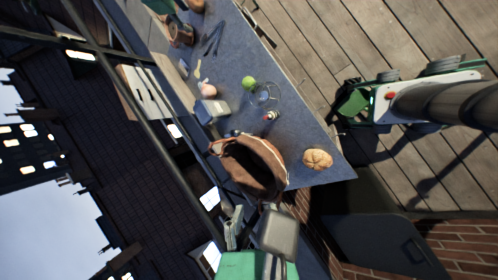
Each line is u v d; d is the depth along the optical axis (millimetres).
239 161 585
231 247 135
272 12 1101
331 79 1035
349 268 939
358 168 1084
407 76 817
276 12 1085
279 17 1085
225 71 555
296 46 1089
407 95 548
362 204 739
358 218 695
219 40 519
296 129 469
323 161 412
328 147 430
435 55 736
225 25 483
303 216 946
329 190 1017
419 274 625
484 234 747
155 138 648
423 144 880
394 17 768
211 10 494
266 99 457
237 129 633
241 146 591
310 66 1083
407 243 608
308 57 1069
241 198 1590
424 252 583
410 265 633
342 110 1062
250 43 454
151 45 963
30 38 518
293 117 460
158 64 670
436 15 692
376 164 1064
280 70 430
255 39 440
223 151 510
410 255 618
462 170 825
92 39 675
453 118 352
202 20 531
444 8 675
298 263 886
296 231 75
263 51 439
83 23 686
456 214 887
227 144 481
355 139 1084
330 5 897
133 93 1564
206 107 496
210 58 576
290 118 468
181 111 2110
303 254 826
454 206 900
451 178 863
